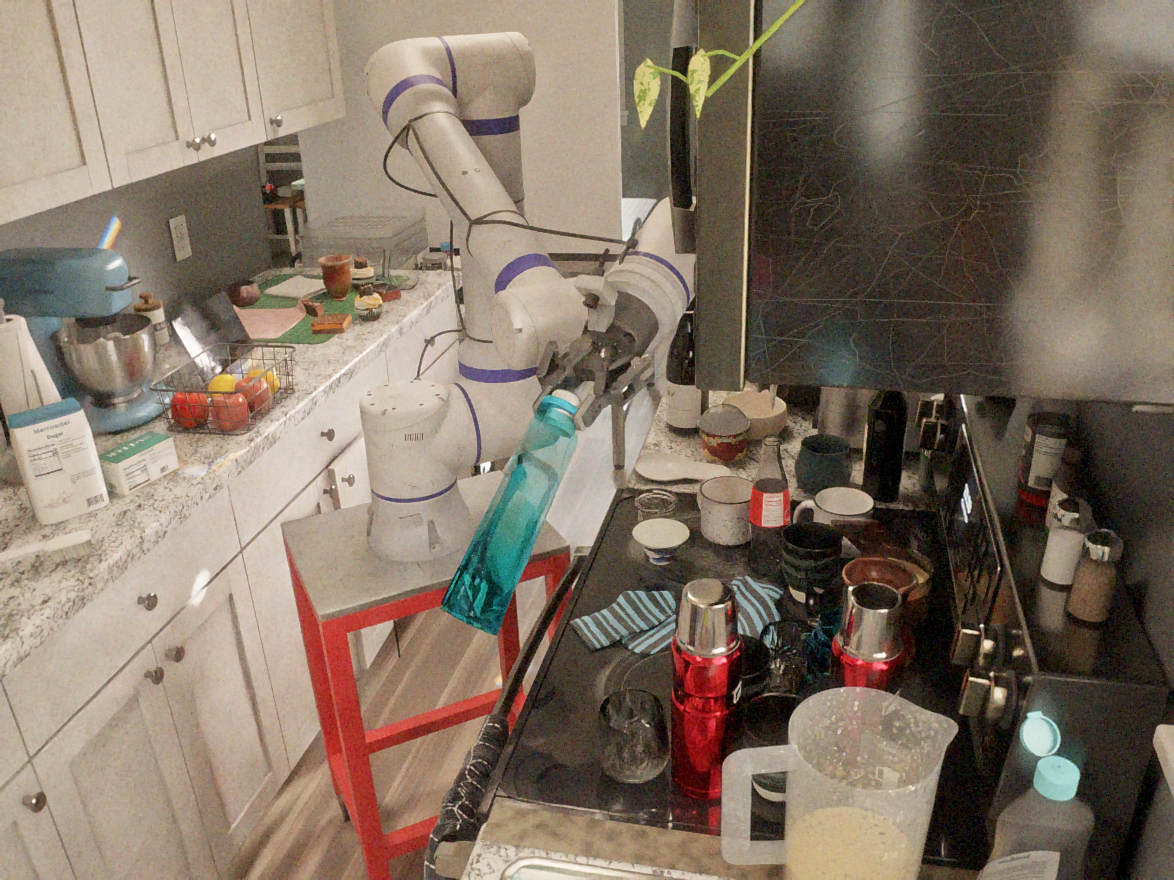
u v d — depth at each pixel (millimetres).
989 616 1029
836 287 727
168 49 2076
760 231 723
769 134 692
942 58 647
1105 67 627
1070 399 723
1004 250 689
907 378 744
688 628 976
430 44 1525
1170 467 912
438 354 2955
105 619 1592
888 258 710
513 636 2246
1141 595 967
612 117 3236
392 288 2770
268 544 2079
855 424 1767
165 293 2634
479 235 1305
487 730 1322
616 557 1508
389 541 1787
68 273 1902
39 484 1627
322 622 1656
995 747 925
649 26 5967
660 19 5936
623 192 6435
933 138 669
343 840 2188
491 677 2696
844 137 682
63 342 2041
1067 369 714
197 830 1878
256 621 2055
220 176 2839
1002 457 1203
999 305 706
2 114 1668
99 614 1578
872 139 678
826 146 687
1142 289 679
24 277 1928
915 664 1250
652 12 5929
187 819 1845
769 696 1062
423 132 1420
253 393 1975
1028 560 993
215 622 1917
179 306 2698
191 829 1859
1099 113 639
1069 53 628
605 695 1219
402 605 1716
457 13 3190
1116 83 629
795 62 669
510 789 1080
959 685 1209
